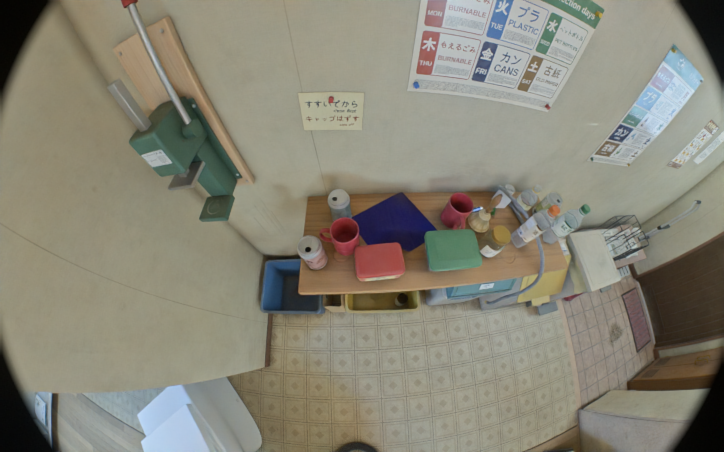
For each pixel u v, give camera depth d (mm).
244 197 739
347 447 859
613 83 312
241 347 879
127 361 312
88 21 138
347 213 641
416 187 737
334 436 918
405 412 989
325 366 1136
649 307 1052
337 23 299
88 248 269
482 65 359
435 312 1294
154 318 439
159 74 255
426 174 678
